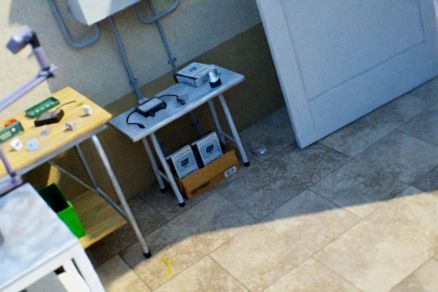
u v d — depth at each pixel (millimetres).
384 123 3563
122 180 3656
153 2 3450
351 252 2794
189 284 2937
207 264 3016
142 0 3416
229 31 3733
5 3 3077
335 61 3496
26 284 2207
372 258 2726
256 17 3798
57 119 2935
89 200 3356
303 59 3411
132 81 3489
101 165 3565
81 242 3054
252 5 3762
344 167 3332
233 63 3807
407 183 3071
